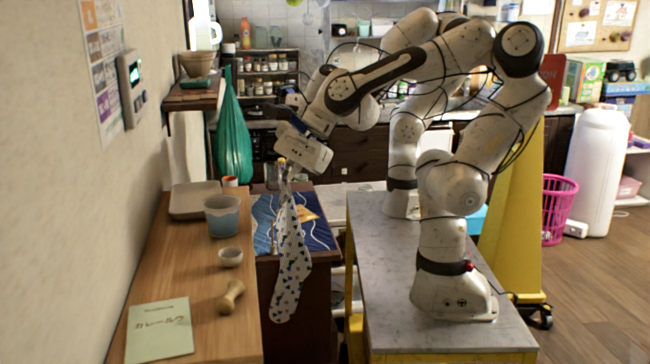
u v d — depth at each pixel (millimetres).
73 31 588
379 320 1207
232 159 2481
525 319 2488
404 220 1732
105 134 696
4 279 386
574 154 3232
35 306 438
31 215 442
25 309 419
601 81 3534
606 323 2456
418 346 1118
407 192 1722
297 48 3344
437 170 1126
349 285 2111
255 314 712
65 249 519
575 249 3158
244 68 3398
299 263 1395
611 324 2448
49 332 465
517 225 2333
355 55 3519
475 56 1142
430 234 1182
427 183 1156
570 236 3325
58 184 510
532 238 2352
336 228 2636
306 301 1459
